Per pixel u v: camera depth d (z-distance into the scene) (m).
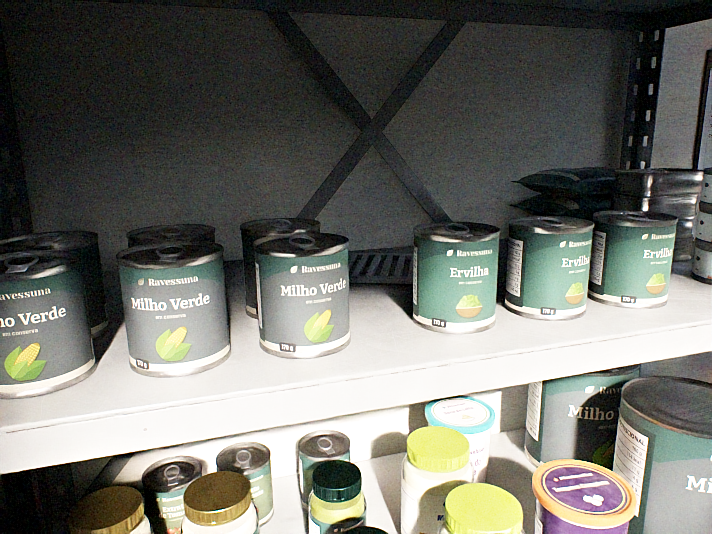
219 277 0.387
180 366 0.374
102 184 0.672
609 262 0.510
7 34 0.607
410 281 0.598
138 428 0.338
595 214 0.541
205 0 0.645
